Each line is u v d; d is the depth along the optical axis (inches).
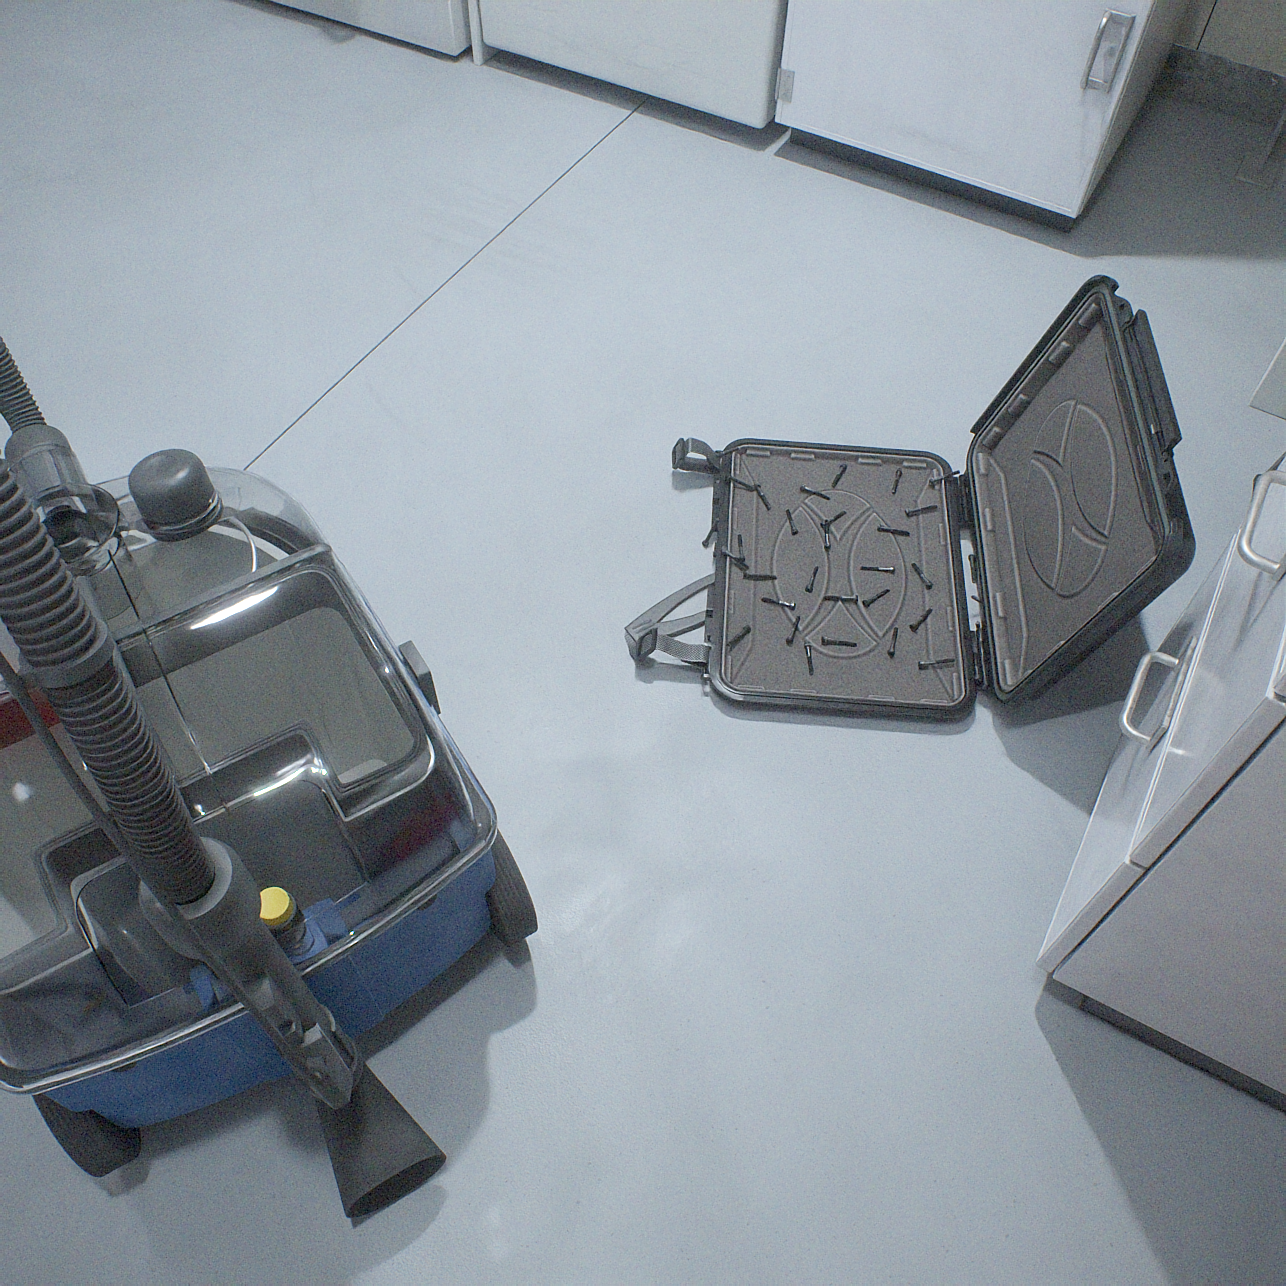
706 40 70.12
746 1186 38.19
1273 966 33.13
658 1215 37.62
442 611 52.07
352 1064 34.48
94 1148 34.20
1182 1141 39.15
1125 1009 39.40
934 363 62.55
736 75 70.85
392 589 52.76
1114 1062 40.74
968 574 53.87
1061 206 66.42
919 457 56.83
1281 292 67.08
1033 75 61.76
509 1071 40.28
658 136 75.34
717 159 73.86
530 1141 38.92
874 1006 41.85
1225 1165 38.68
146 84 78.64
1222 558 41.36
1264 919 31.74
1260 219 71.45
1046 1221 37.63
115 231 68.52
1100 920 36.83
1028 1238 37.32
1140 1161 38.76
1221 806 29.26
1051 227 70.14
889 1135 39.21
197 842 22.40
